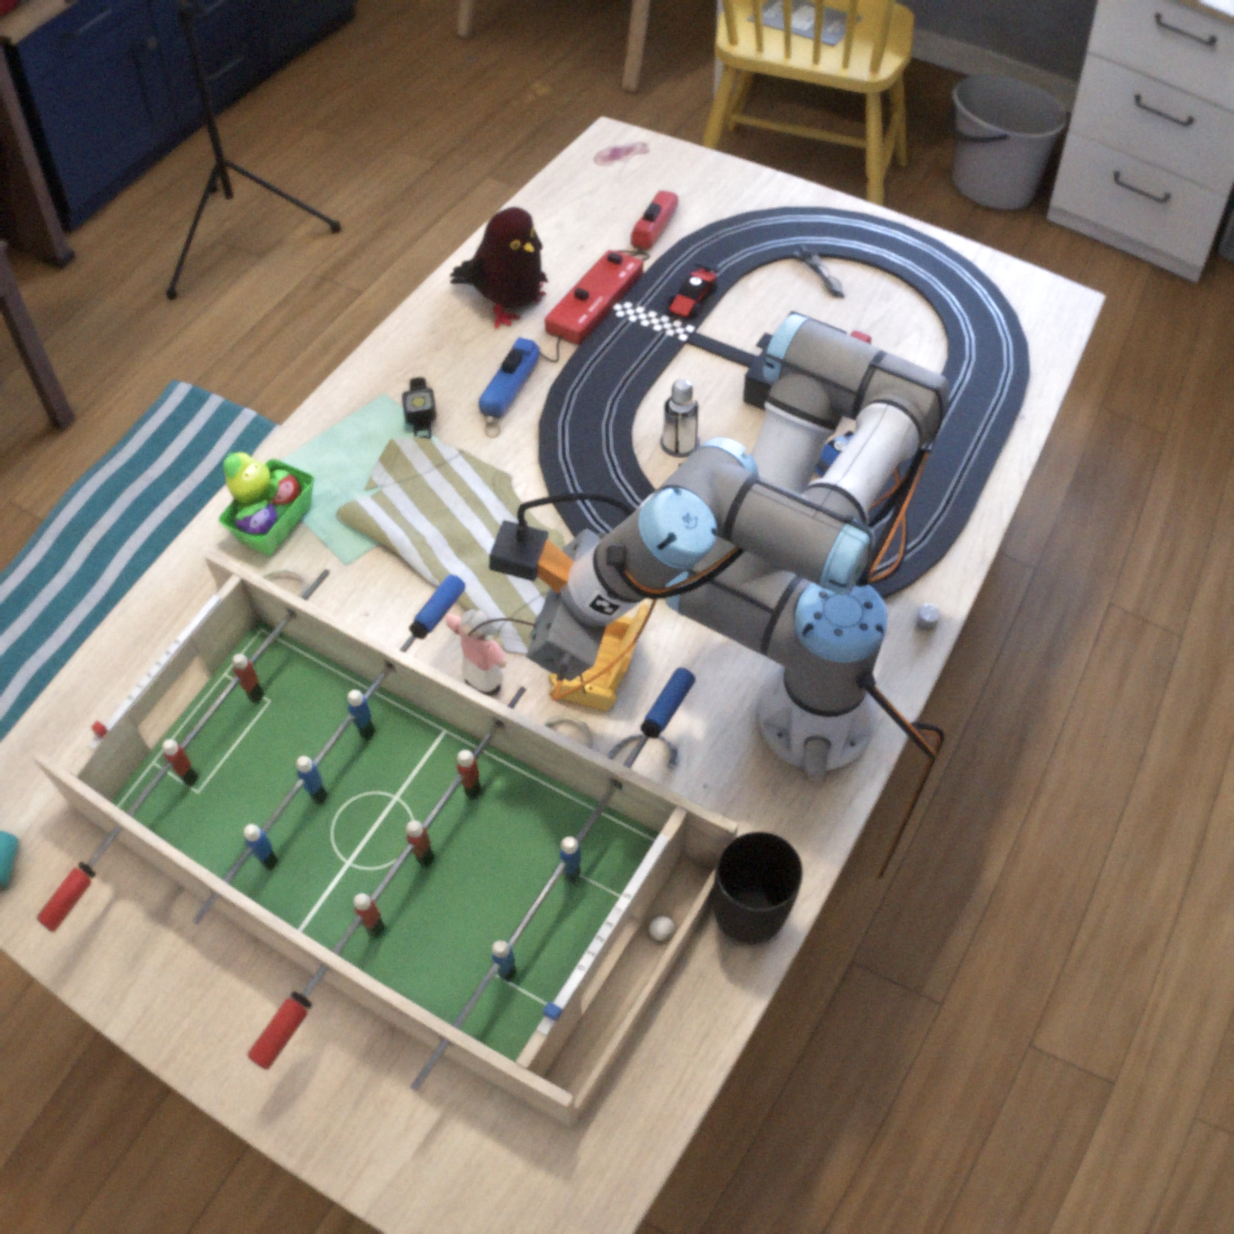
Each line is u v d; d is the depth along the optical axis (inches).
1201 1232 57.26
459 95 119.75
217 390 95.40
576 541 44.76
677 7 130.77
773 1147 62.31
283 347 98.00
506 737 49.53
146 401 95.02
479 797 49.66
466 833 48.75
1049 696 78.23
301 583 57.36
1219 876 70.28
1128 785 74.28
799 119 116.39
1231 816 72.63
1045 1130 61.93
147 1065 44.09
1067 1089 63.24
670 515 38.51
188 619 56.28
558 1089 39.71
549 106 117.97
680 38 126.23
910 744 76.48
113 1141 61.93
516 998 44.82
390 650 49.90
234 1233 59.21
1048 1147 61.33
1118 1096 62.72
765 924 44.28
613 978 46.20
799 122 116.06
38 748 52.29
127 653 55.22
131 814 46.50
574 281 69.26
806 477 47.18
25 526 87.86
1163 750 75.63
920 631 55.36
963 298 67.99
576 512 59.11
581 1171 42.05
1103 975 67.11
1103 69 91.33
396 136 115.55
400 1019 43.08
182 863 44.49
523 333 66.80
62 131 100.69
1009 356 65.25
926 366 65.15
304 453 62.00
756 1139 62.61
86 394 95.84
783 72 91.04
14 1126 61.95
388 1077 44.14
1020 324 66.79
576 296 66.48
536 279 65.55
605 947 42.93
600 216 72.79
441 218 107.29
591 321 65.83
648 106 117.71
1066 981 67.05
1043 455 90.29
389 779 50.15
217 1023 45.22
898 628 55.47
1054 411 63.29
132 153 110.45
